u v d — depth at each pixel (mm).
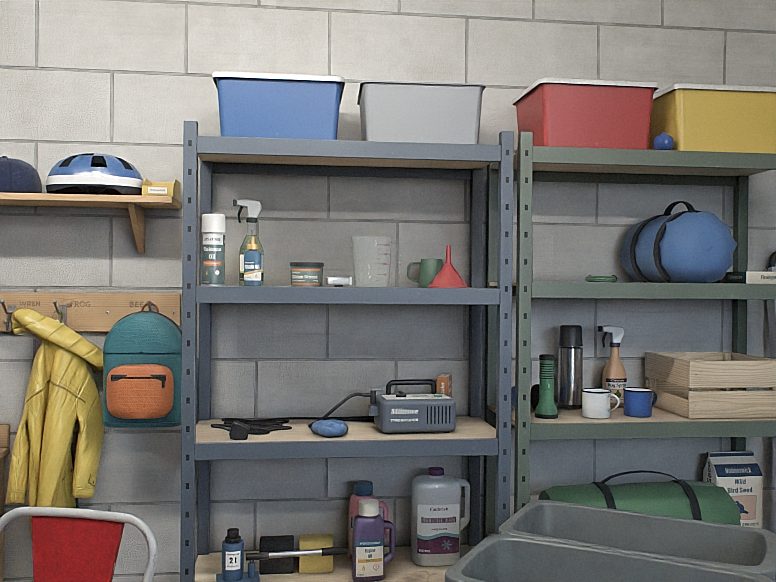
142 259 2474
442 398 2289
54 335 2320
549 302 2633
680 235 2322
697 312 2696
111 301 2446
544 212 2630
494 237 2572
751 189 2718
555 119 2282
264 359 2521
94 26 2453
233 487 2511
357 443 2158
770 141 2367
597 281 2282
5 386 2427
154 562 1730
